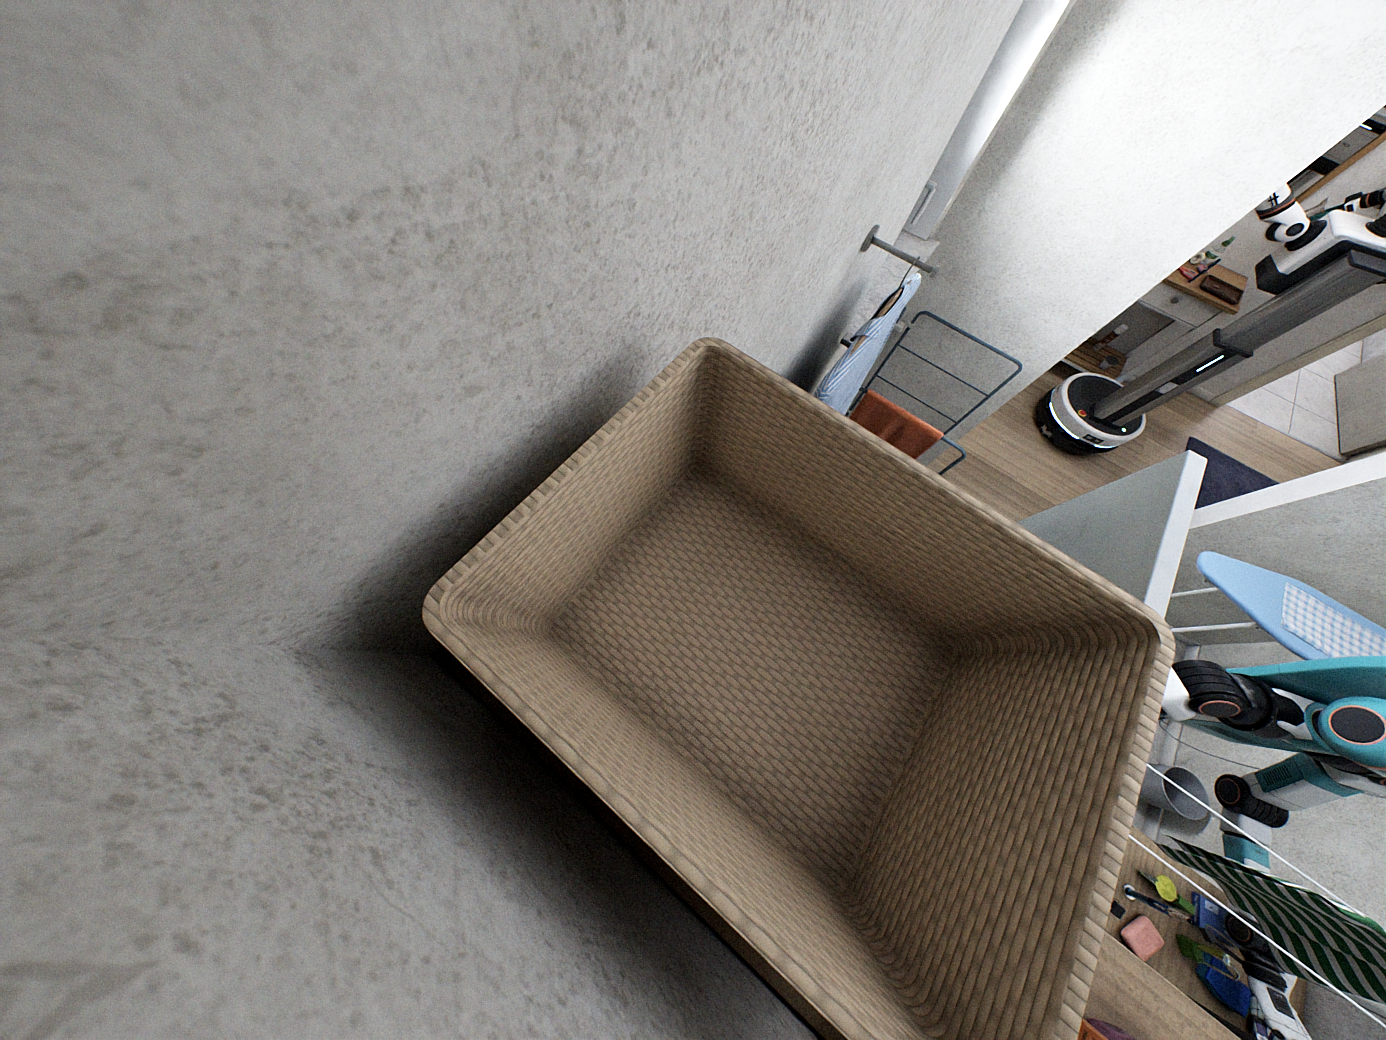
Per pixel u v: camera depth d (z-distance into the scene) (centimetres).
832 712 38.3
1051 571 27.7
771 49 26.9
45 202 9.9
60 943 9.3
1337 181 198.5
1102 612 27.4
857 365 92.4
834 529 40.2
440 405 22.7
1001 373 187.3
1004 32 69.4
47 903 9.6
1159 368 225.5
